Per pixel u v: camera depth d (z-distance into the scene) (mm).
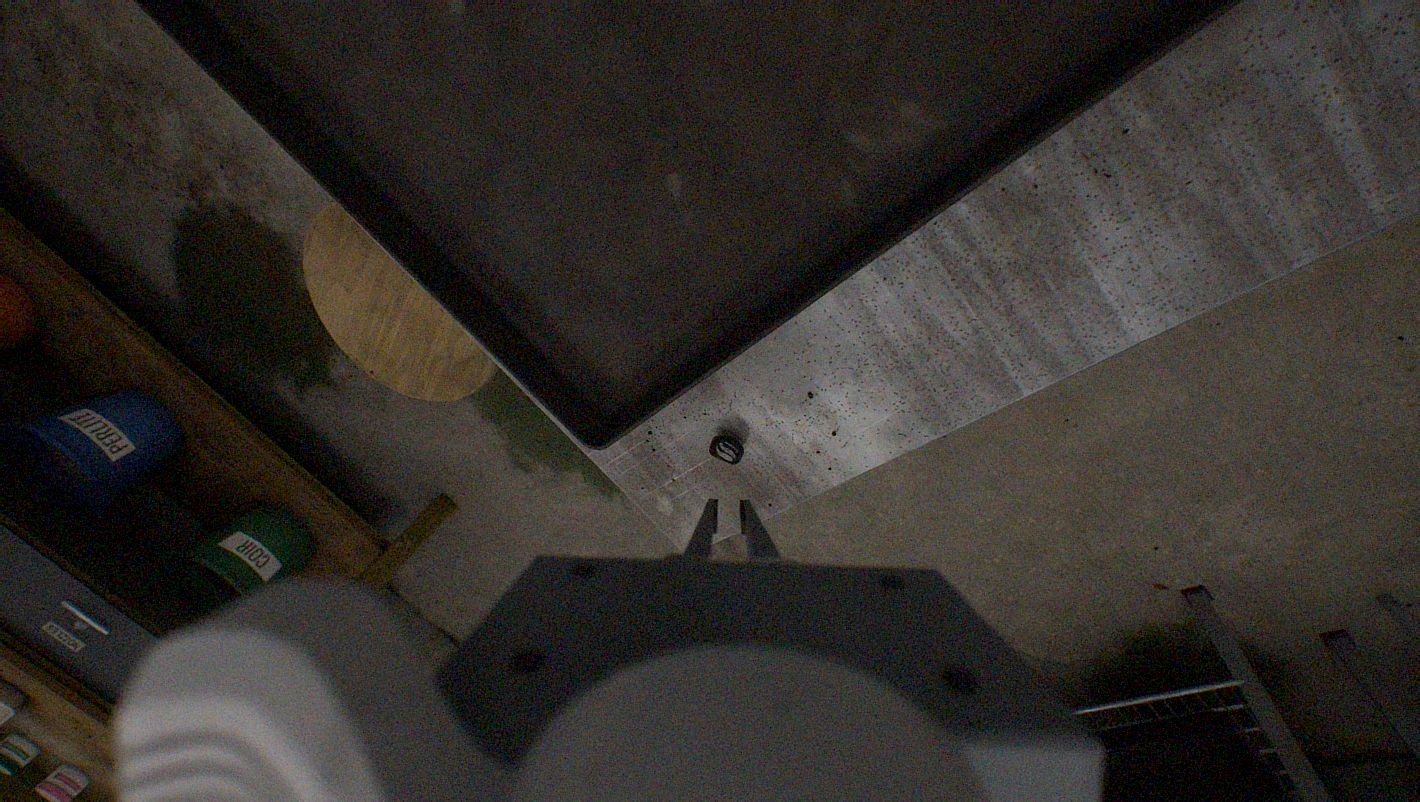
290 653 66
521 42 329
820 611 136
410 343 792
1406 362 1013
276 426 1939
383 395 1730
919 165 307
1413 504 1126
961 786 66
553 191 368
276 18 359
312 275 777
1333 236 280
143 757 62
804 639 123
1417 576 1194
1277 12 247
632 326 403
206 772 62
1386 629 1269
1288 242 286
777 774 56
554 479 1717
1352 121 258
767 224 344
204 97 1380
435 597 2208
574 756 67
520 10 321
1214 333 1069
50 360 1670
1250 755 1163
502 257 402
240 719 62
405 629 2240
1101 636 1480
